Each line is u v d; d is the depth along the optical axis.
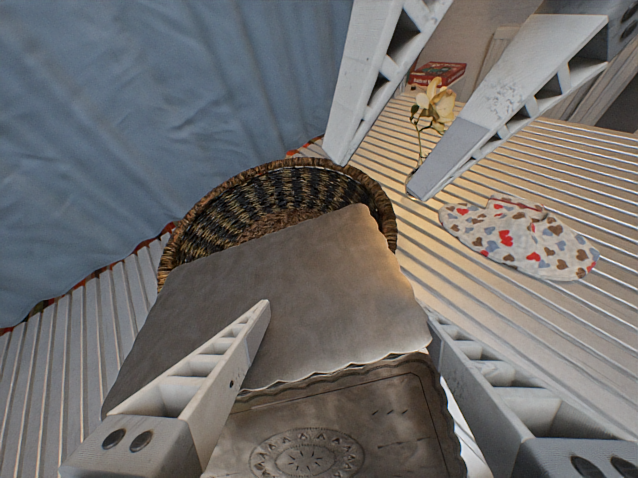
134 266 0.491
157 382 0.070
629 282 0.288
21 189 0.354
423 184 0.099
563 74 0.071
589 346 0.256
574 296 0.292
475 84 1.356
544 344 0.268
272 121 0.570
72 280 0.484
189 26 0.380
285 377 0.102
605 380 0.235
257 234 0.472
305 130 0.664
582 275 0.299
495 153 0.500
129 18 0.343
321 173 0.465
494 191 0.427
